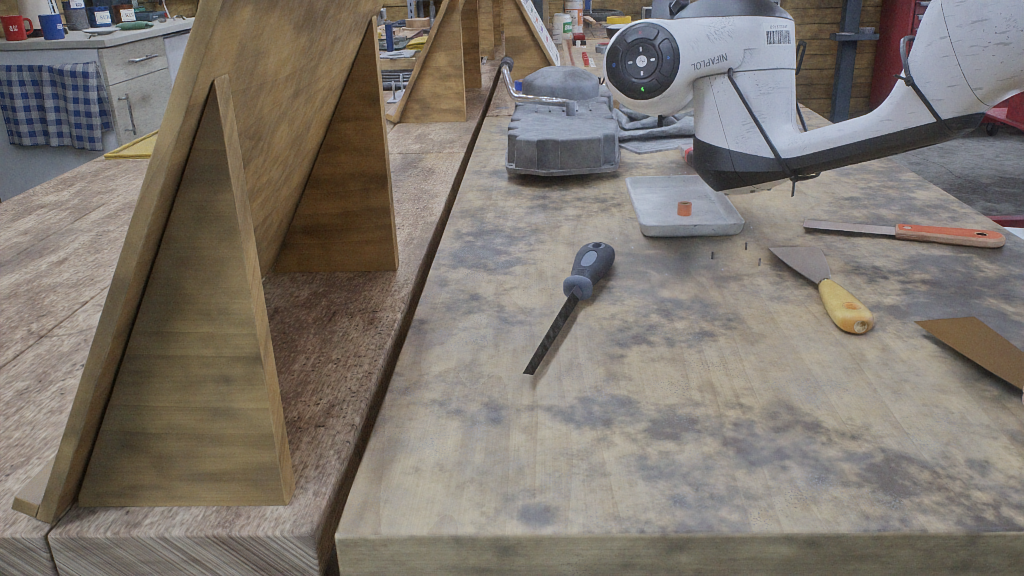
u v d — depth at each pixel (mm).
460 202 1016
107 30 3327
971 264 770
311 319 703
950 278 740
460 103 1486
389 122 1515
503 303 721
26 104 3216
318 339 666
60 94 3200
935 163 4524
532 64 1893
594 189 1051
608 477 480
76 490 469
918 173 4345
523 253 838
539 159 1055
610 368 604
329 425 543
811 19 5235
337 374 609
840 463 485
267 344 437
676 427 527
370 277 790
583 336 655
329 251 799
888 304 692
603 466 490
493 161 1208
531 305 715
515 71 1900
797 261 772
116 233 945
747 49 744
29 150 3347
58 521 463
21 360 648
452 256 837
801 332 648
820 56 5321
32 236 945
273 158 583
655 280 759
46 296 772
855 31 4982
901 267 769
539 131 1085
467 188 1075
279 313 717
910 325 654
